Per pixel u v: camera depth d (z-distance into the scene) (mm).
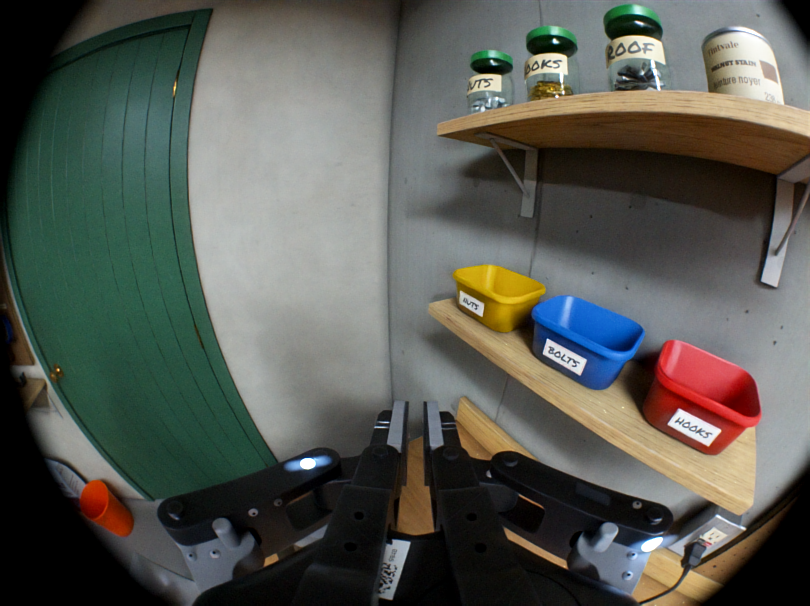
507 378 468
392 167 793
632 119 143
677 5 103
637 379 217
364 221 825
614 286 281
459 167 520
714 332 163
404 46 643
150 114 339
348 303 870
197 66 375
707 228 169
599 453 286
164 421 501
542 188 361
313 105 623
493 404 509
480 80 278
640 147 209
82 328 275
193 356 575
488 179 455
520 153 384
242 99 499
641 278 248
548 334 252
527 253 404
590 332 286
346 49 608
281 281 717
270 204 642
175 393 536
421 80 592
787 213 76
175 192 454
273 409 784
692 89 143
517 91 360
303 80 579
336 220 772
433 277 660
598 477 278
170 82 344
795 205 66
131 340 421
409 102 658
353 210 794
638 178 235
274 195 642
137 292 429
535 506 55
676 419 122
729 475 60
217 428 648
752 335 119
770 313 100
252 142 560
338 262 812
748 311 126
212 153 500
